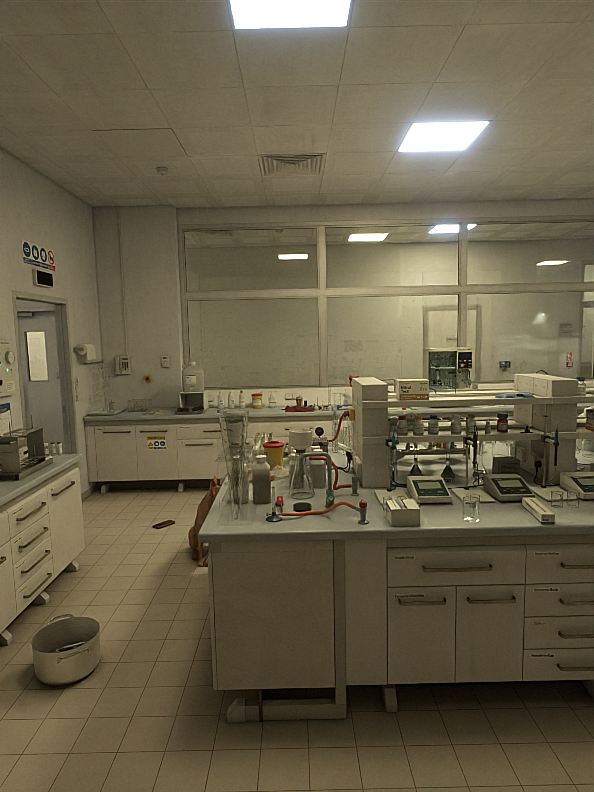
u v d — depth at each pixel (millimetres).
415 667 2262
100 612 3236
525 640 2248
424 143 4231
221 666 2250
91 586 3583
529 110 3651
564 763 2025
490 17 2563
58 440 6530
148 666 2689
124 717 2329
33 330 6371
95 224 5998
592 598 2227
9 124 3682
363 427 2708
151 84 3154
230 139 4055
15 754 2133
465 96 3413
